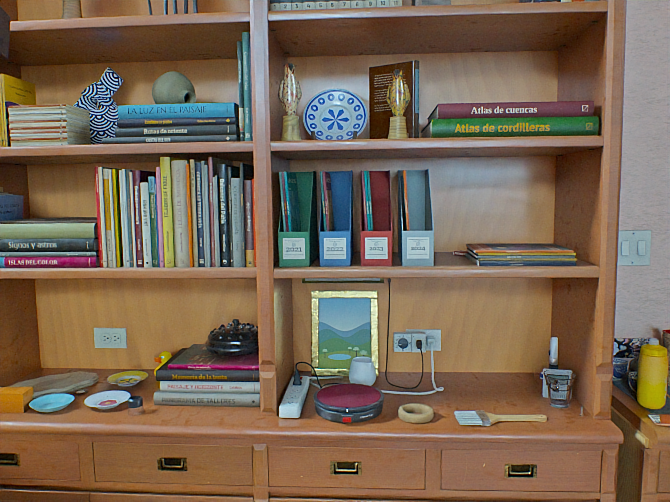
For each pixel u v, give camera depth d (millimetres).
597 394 1440
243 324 1721
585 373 1522
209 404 1574
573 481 1412
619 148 1369
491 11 1363
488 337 1833
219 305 1879
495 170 1775
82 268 1507
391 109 1491
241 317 1879
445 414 1500
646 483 1394
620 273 1791
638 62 1720
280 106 1634
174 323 1896
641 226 1772
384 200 1682
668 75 1719
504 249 1475
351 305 1837
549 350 1655
